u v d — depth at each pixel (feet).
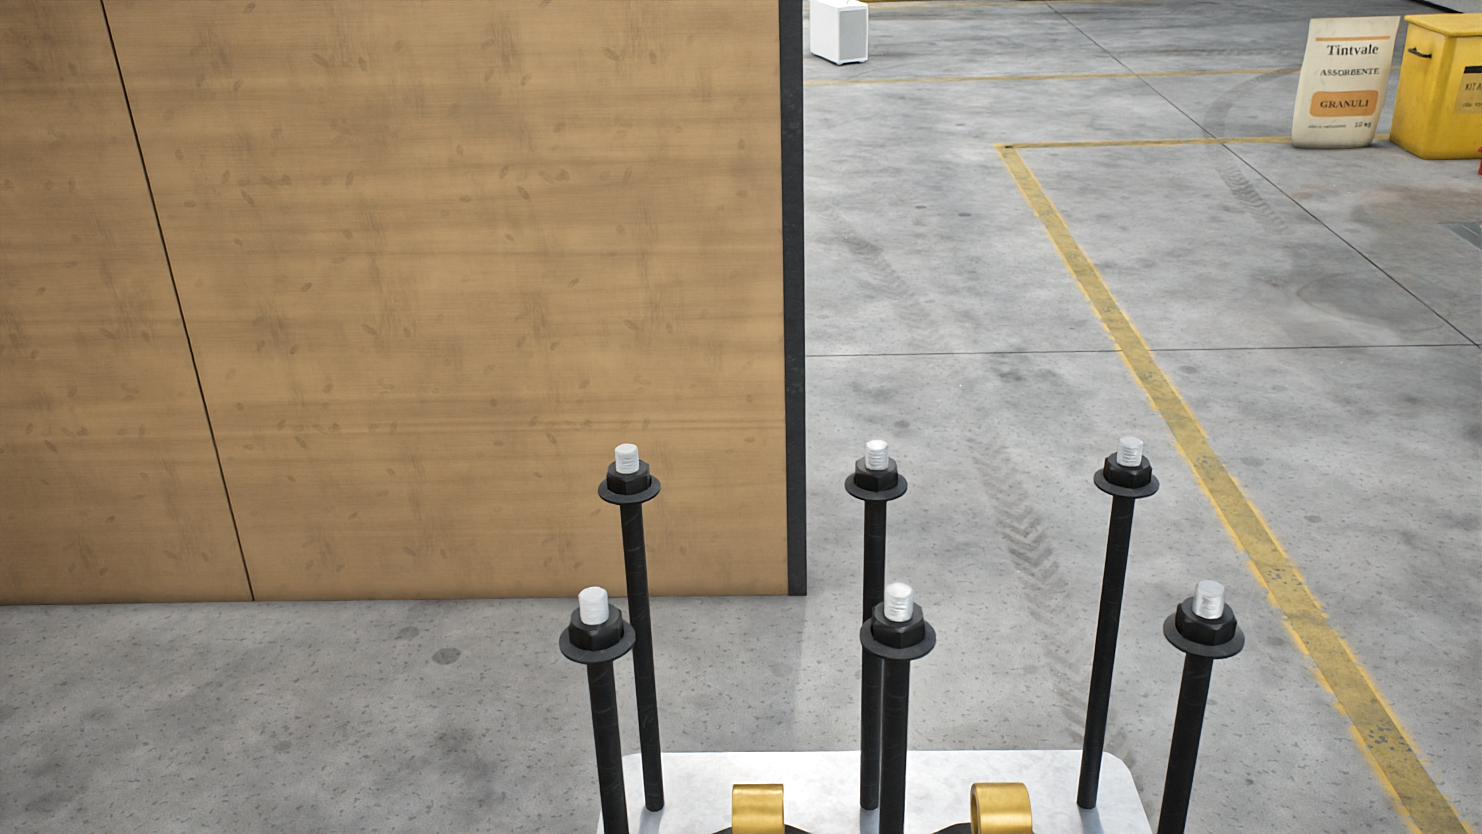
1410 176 17.001
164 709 7.665
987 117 20.682
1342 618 8.179
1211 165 17.761
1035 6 30.709
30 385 7.935
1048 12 29.862
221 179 7.302
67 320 7.727
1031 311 13.052
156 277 7.587
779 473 8.129
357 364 7.827
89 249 7.514
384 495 8.258
